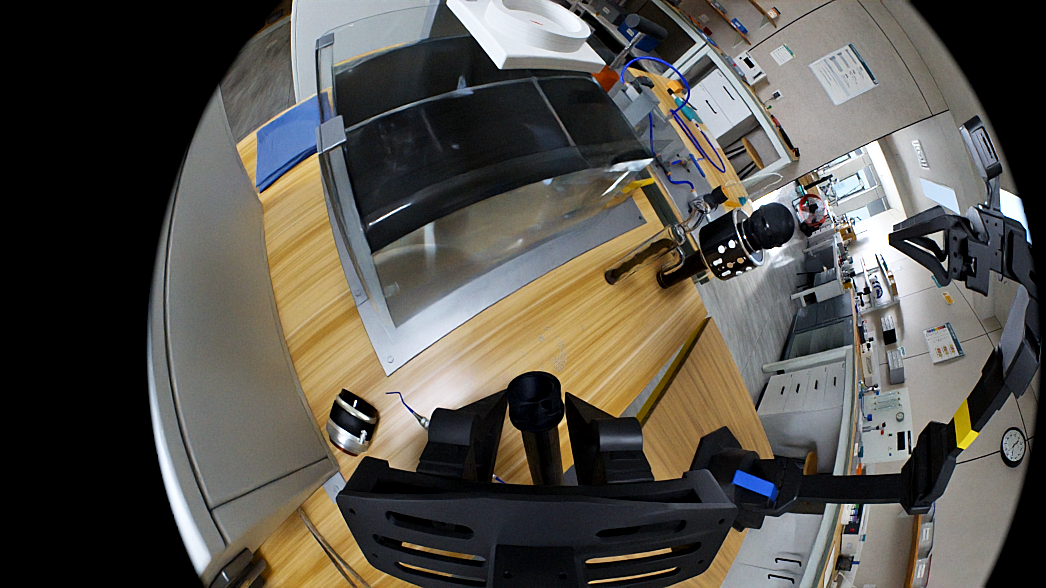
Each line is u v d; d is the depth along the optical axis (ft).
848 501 0.937
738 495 1.433
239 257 0.293
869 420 4.383
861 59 2.483
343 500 0.204
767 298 8.514
